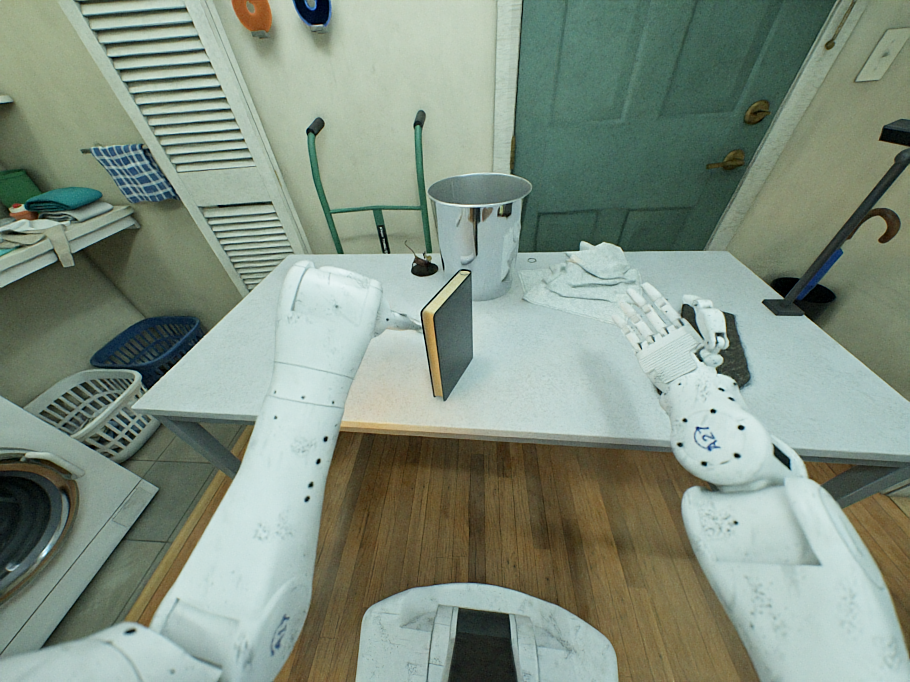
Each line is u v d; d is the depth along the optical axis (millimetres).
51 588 982
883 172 1110
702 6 879
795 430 555
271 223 1273
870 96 977
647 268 986
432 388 633
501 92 1020
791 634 213
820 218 1228
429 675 562
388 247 1261
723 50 932
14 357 1351
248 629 233
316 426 296
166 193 1276
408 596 717
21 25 1007
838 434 545
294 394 294
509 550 1082
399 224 1366
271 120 1135
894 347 1110
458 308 573
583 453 1324
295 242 1321
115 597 1055
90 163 1285
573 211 1278
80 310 1573
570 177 1192
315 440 294
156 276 1656
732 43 921
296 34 974
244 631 232
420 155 1017
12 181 1248
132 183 1257
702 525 278
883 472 582
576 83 1007
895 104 986
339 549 1117
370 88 1051
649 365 423
